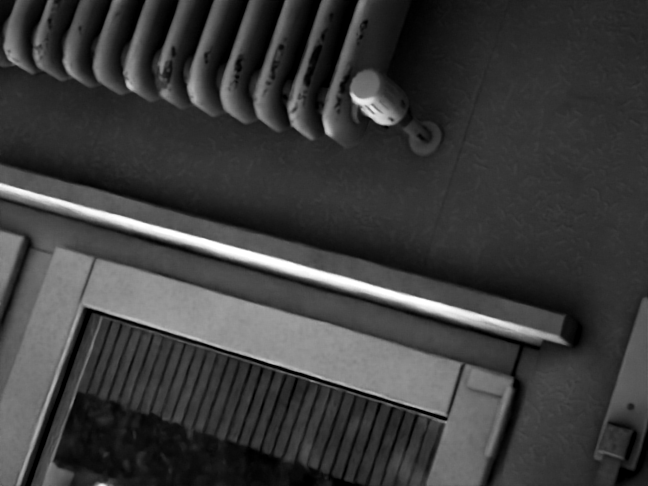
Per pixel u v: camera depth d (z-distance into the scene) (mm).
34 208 2547
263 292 2361
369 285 2125
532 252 2114
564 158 2128
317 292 2328
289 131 2292
